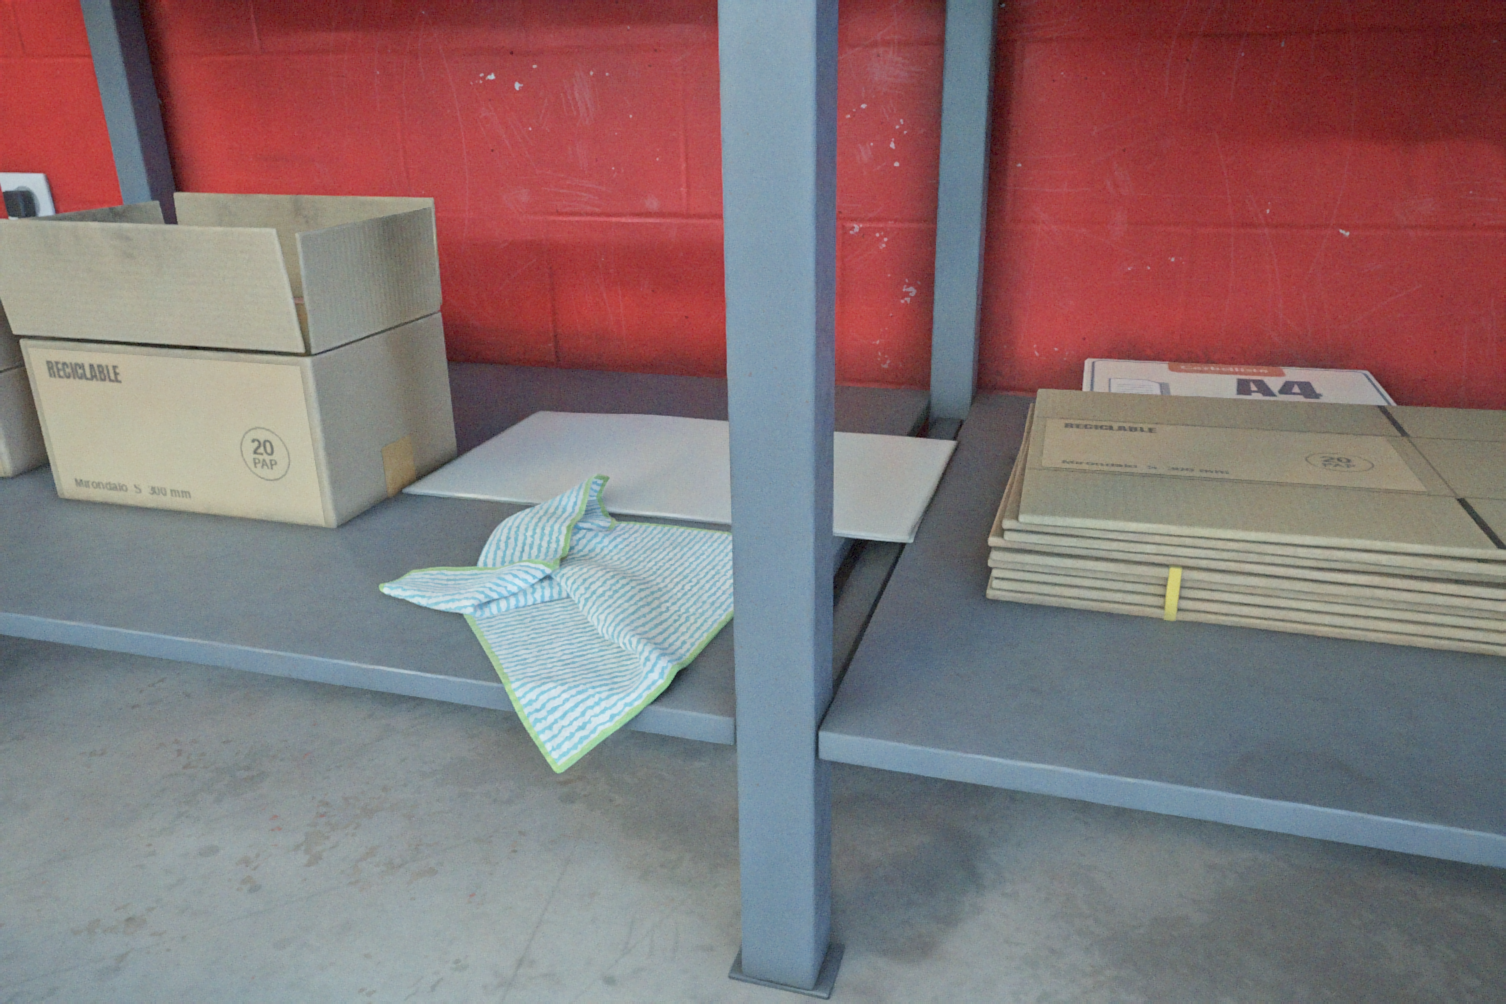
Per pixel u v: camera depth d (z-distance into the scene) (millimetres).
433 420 1156
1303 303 1283
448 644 811
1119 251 1320
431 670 776
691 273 1483
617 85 1428
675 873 883
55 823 960
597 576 872
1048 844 909
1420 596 771
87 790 1004
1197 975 778
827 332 634
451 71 1486
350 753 1049
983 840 914
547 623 834
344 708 1123
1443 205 1212
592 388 1463
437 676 771
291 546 987
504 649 798
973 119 1260
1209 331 1321
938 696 732
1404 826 608
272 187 1624
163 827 952
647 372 1550
